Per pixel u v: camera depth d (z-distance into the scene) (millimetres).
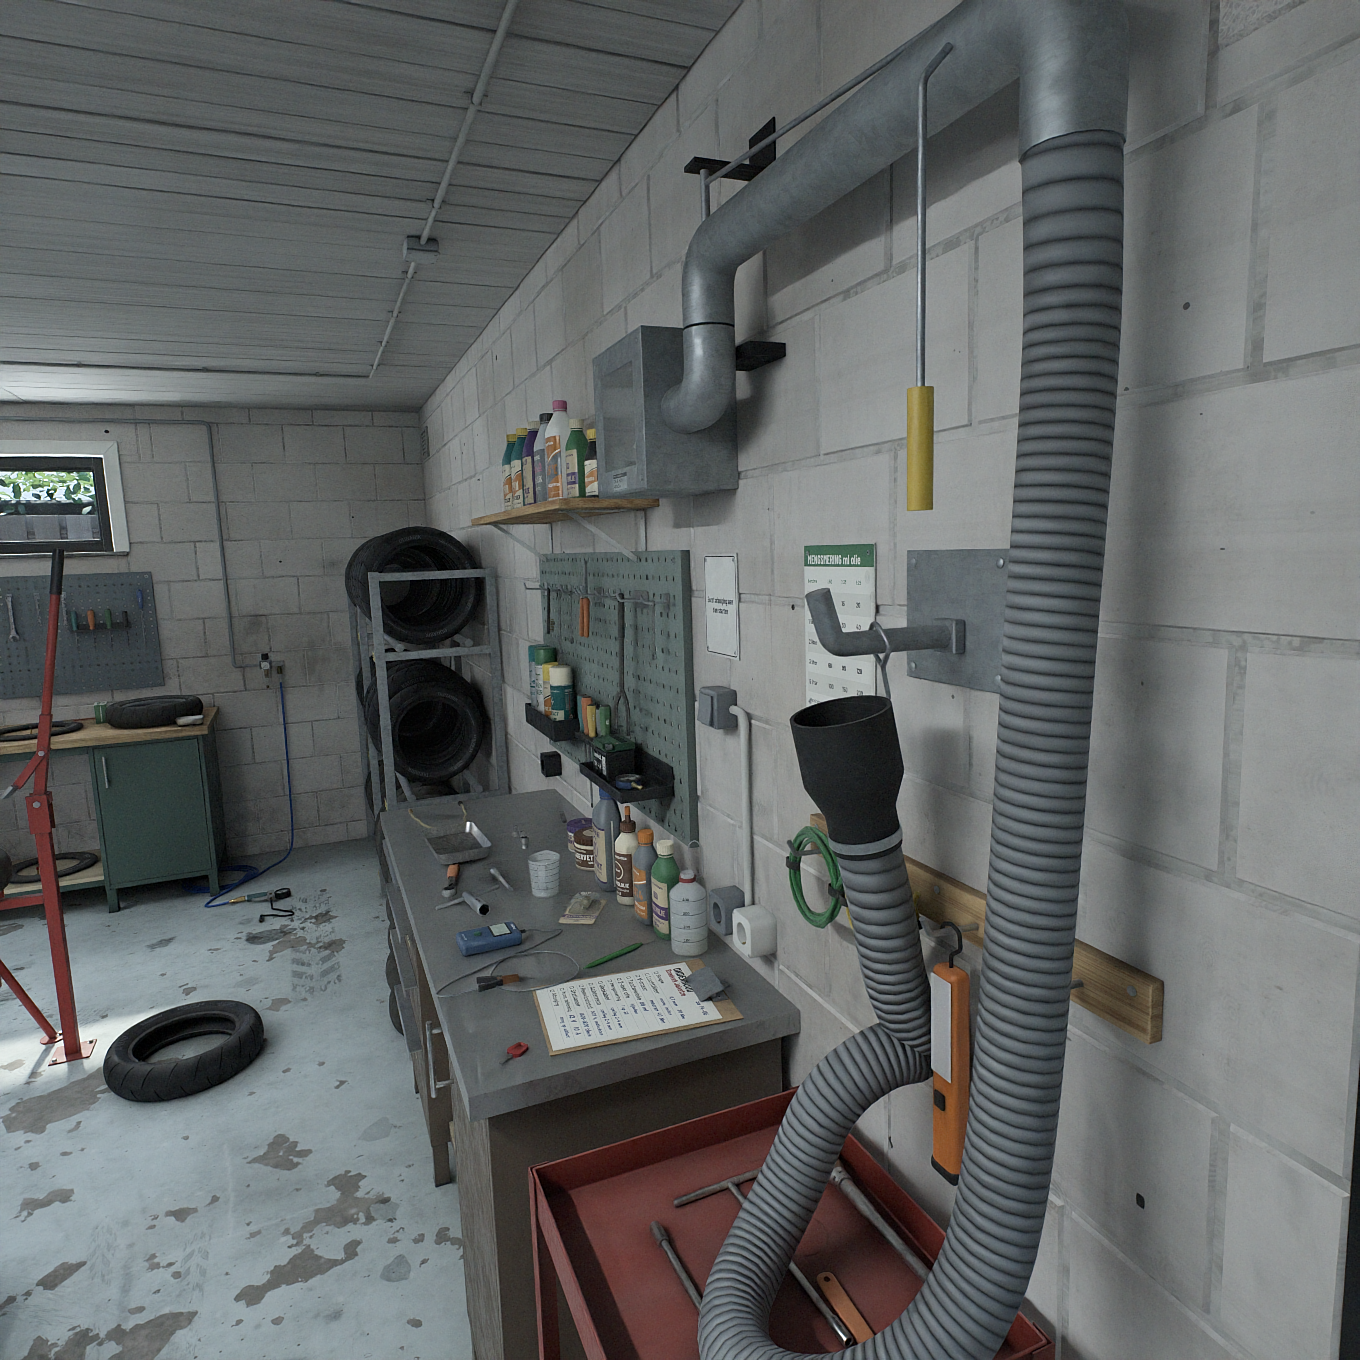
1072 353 719
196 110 1653
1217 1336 815
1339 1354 717
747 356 1343
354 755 5296
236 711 5023
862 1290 1063
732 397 1510
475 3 1359
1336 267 644
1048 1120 785
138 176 1922
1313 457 669
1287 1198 739
